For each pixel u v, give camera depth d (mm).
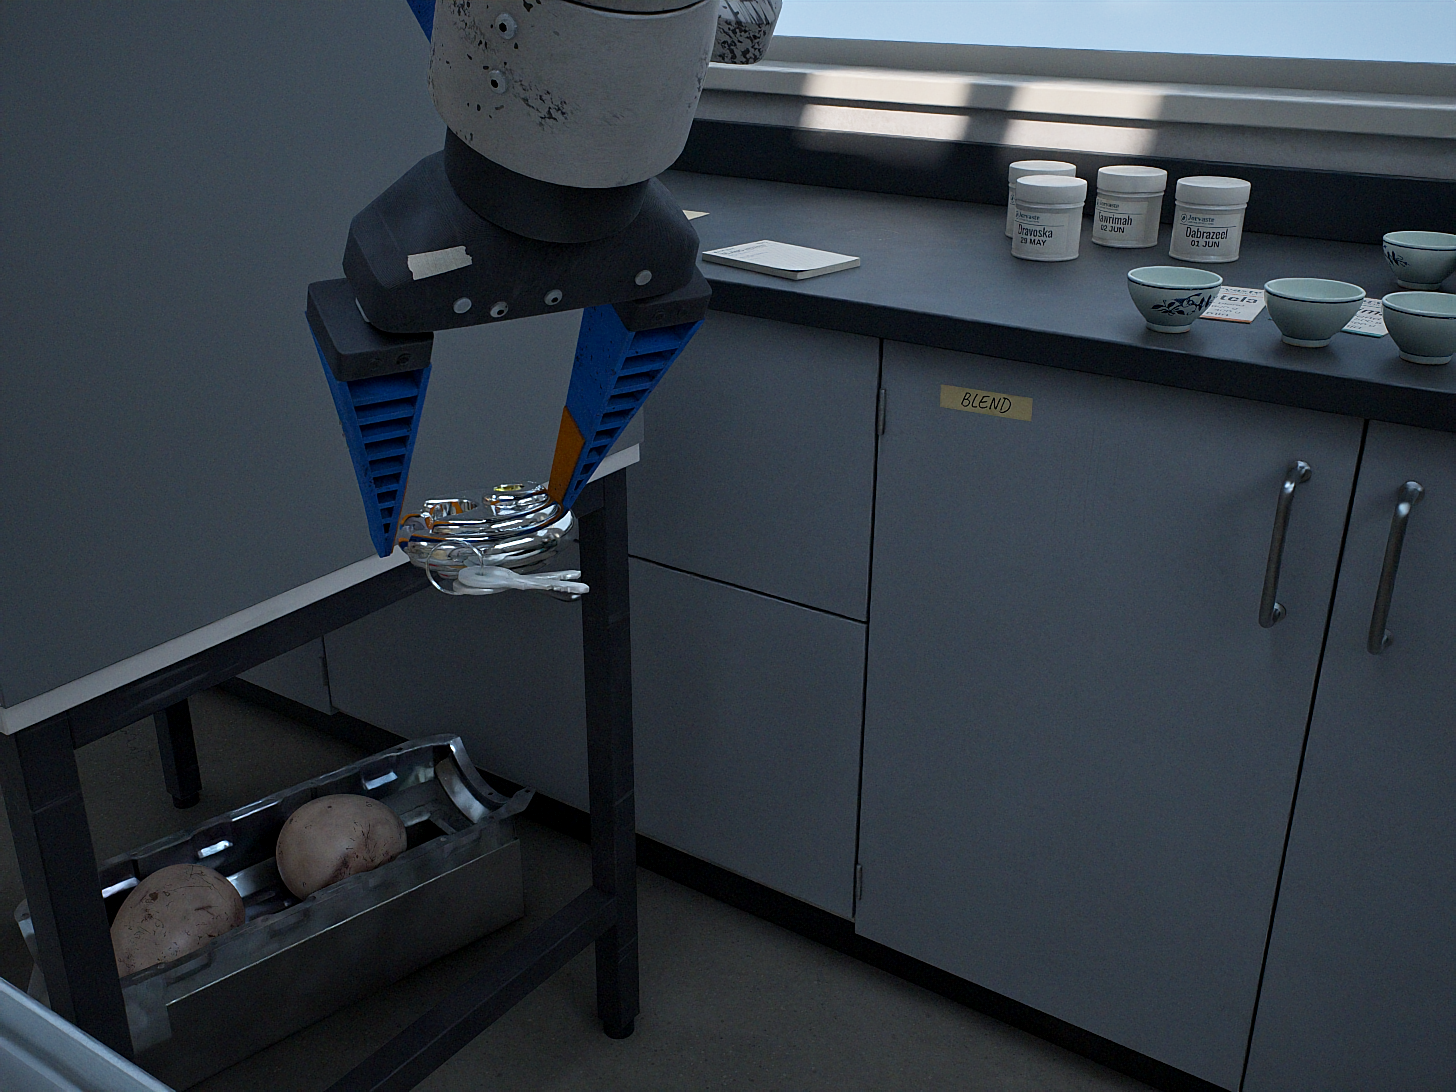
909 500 1532
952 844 1654
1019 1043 1760
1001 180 1960
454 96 380
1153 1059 1682
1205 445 1330
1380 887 1378
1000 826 1607
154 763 2342
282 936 1706
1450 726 1290
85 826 1054
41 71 884
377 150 1106
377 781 2001
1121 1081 1704
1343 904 1405
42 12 876
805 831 1779
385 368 441
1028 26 2033
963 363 1442
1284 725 1378
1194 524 1361
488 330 1251
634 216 426
